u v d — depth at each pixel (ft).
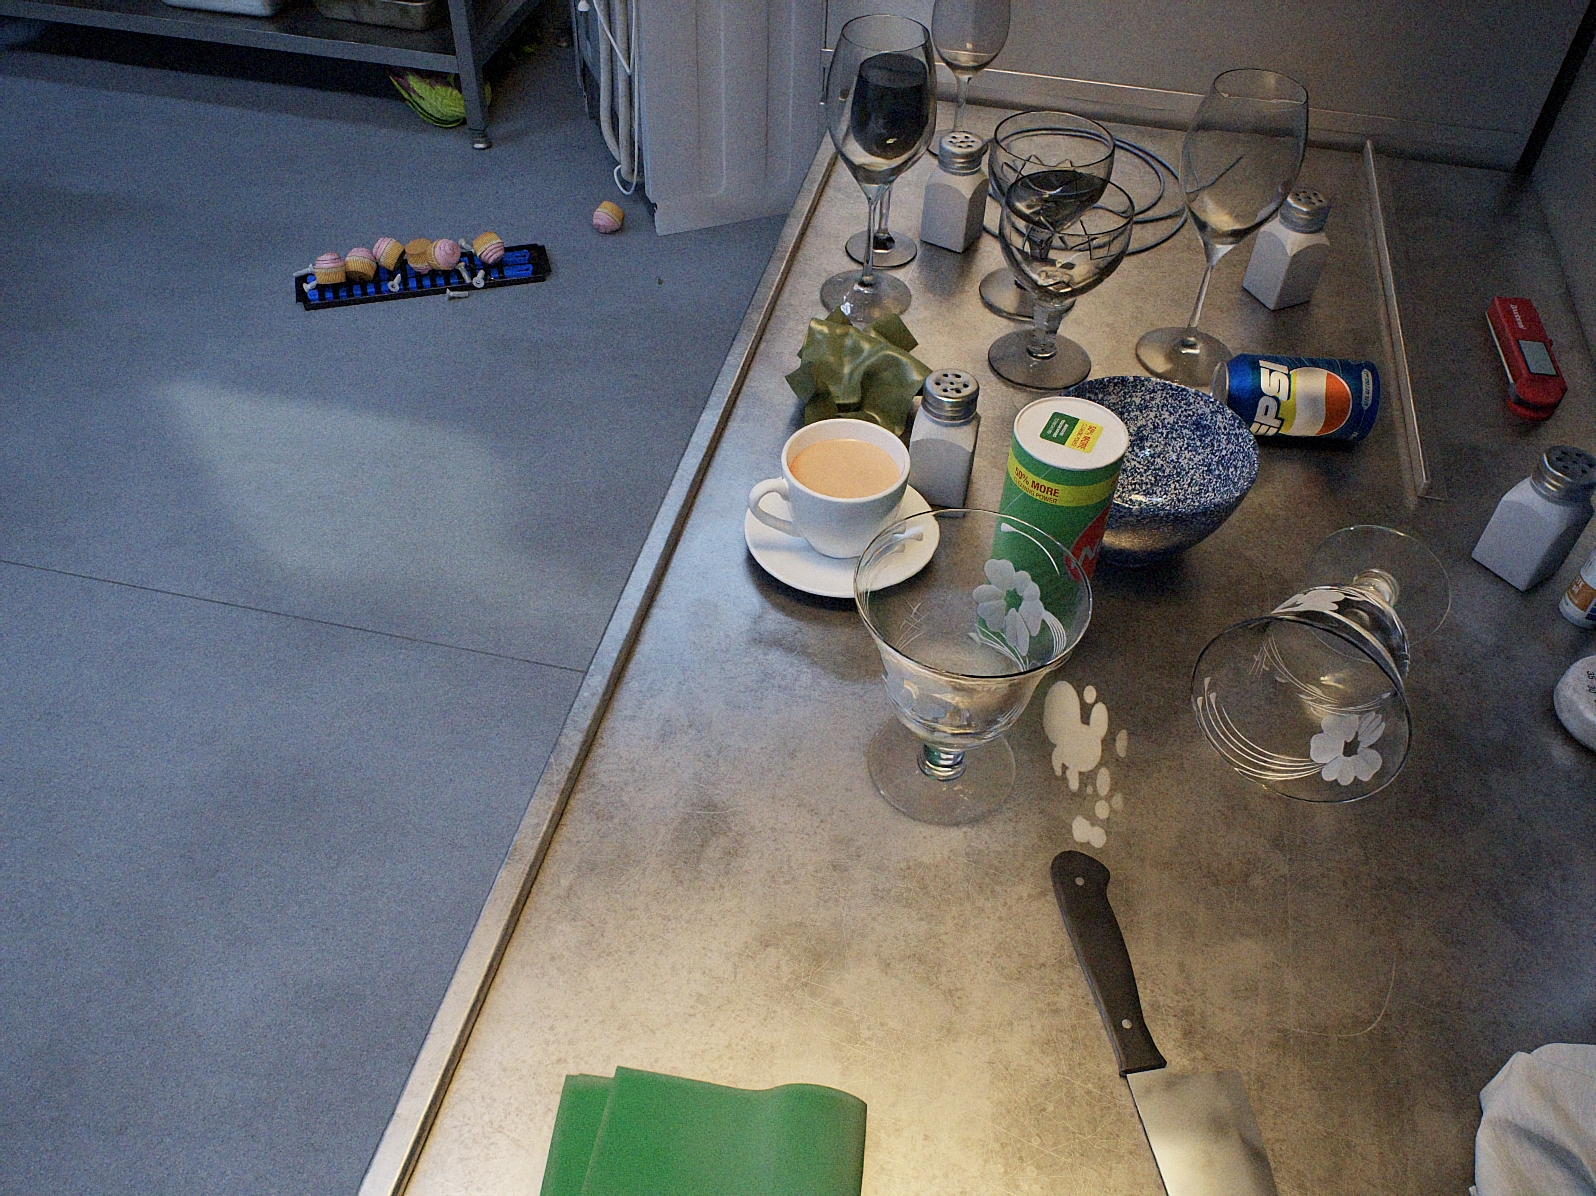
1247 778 2.708
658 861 2.535
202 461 7.649
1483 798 2.689
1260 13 4.377
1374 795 2.687
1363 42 4.370
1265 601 3.062
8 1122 4.997
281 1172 4.896
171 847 5.850
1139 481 3.240
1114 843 2.590
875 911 2.472
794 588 3.052
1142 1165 2.159
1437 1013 2.358
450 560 7.140
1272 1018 2.344
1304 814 2.650
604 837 2.569
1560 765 2.752
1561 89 4.567
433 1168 2.127
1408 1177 2.157
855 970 2.387
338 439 7.817
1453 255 4.136
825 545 3.011
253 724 6.335
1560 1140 2.094
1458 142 4.516
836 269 3.989
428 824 5.969
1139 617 3.016
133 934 5.552
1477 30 4.270
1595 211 3.921
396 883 5.754
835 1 4.654
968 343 3.742
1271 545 3.194
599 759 2.699
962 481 3.184
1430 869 2.568
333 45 9.928
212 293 8.830
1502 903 2.519
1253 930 2.465
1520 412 3.563
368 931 5.590
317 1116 5.043
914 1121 2.200
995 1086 2.245
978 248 4.092
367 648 6.688
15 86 10.808
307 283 8.929
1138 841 2.595
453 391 8.164
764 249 9.385
